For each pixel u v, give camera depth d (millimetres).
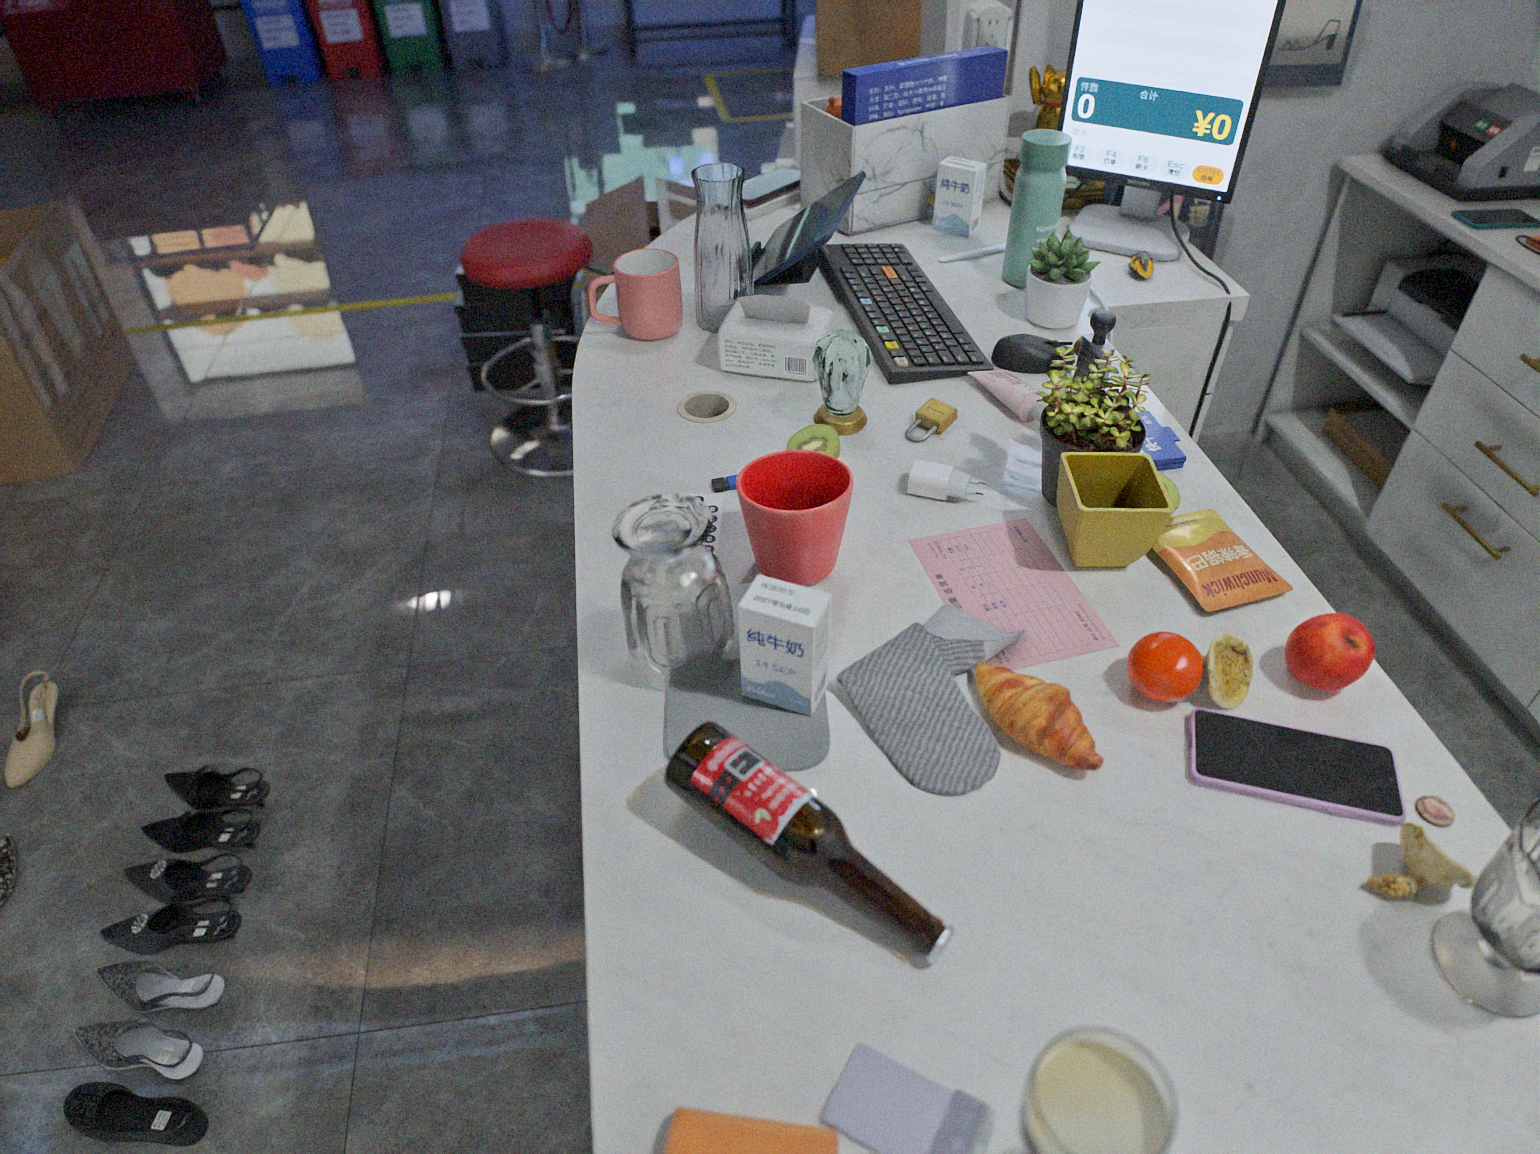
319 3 5253
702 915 687
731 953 665
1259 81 1289
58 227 2724
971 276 1424
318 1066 1472
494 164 4386
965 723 804
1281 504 2455
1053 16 1894
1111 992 638
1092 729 802
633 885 705
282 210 4058
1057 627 890
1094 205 1579
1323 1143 563
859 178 1412
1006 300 1366
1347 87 2073
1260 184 2201
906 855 719
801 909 689
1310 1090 586
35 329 2530
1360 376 2231
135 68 5077
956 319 1307
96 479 2638
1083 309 1344
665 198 2975
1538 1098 574
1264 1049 606
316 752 1927
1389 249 2300
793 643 762
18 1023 1516
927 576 945
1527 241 1793
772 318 1208
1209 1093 588
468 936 1633
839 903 692
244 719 1993
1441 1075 588
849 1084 597
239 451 2720
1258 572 914
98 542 2433
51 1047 1488
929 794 759
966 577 942
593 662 869
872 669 829
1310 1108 578
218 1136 1394
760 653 786
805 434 1058
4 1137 1384
